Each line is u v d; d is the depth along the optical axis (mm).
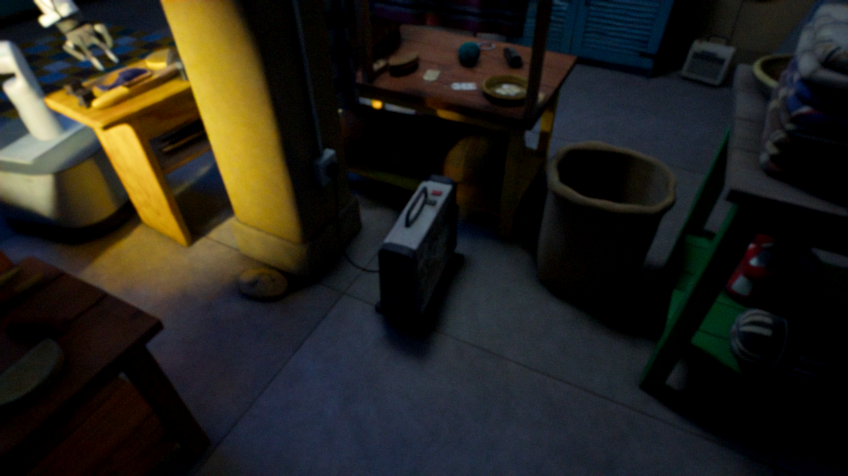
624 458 1237
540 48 1312
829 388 1123
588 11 2785
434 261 1579
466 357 1461
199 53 1248
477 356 1464
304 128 1402
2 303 951
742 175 912
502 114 1491
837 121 789
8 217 1844
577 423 1306
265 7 1134
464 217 1939
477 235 1861
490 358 1458
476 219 1930
